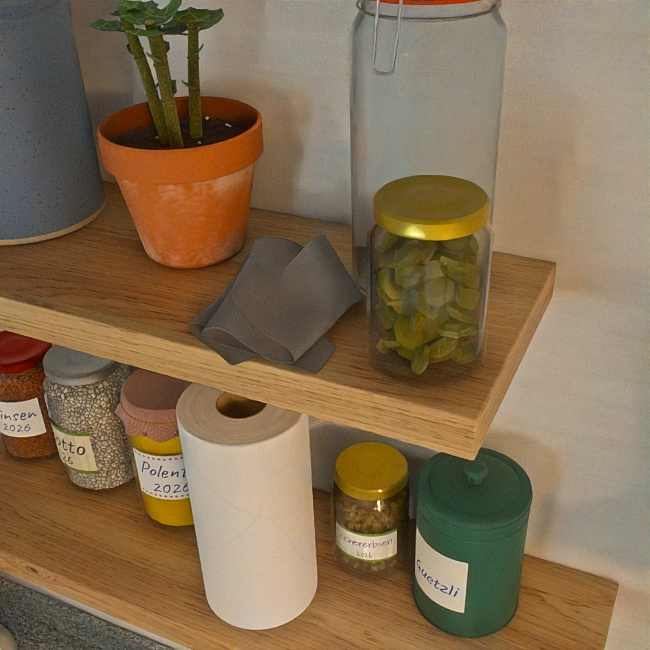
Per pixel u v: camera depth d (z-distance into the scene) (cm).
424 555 76.3
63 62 70.0
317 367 57.1
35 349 96.0
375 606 81.8
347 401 56.0
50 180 72.3
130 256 71.8
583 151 63.3
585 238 66.7
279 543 74.5
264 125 74.4
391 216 50.0
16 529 91.8
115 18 75.5
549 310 71.4
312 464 94.4
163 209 65.3
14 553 88.9
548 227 67.6
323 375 56.5
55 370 88.8
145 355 62.6
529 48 61.2
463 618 77.1
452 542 72.4
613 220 65.0
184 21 63.0
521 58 61.8
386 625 79.9
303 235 74.0
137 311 64.2
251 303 60.4
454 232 49.4
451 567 74.0
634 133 61.0
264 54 70.8
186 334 61.3
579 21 58.8
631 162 62.2
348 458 82.4
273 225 75.9
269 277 62.5
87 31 77.6
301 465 72.5
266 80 72.0
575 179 64.7
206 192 64.7
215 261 69.5
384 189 53.0
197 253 68.3
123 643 132.8
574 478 79.3
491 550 72.2
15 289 67.6
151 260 71.0
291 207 77.7
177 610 82.1
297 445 70.9
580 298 69.6
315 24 67.5
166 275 68.8
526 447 80.0
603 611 80.4
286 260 63.9
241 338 58.2
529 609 80.9
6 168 70.1
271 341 59.1
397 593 83.0
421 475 75.6
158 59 61.0
